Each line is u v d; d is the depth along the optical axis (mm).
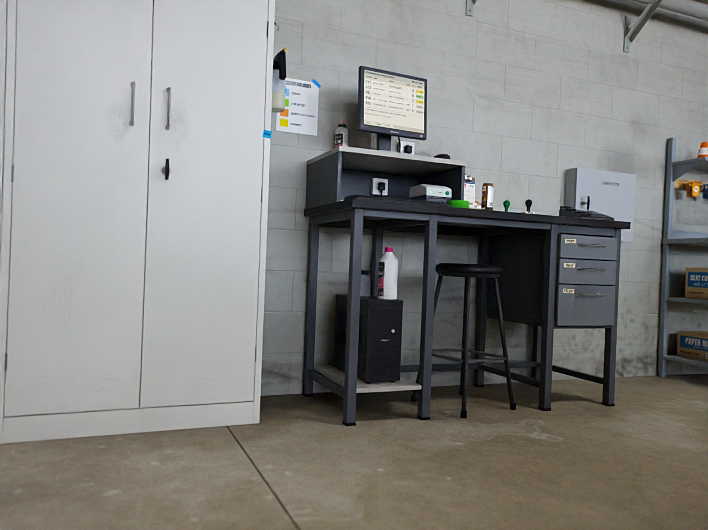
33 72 2005
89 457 1885
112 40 2098
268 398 2764
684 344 3780
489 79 3286
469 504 1624
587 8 3549
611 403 2901
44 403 2039
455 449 2105
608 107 3634
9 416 2011
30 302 2015
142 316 2157
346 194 2930
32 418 2026
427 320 2480
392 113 2686
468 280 2642
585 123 3567
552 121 3467
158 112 2163
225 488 1668
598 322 2833
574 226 2787
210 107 2236
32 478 1699
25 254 2006
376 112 2649
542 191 3451
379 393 2964
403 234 3094
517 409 2748
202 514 1496
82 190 2070
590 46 3567
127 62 2119
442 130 3175
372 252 3026
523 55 3373
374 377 2471
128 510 1506
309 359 2831
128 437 2102
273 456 1953
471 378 3284
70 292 2062
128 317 2138
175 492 1629
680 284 3918
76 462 1837
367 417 2492
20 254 2000
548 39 3441
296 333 2873
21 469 1766
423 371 2480
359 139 2982
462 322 3253
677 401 3085
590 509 1630
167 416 2200
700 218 3977
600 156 3619
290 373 2866
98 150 2087
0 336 1983
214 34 2237
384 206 2355
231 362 2289
